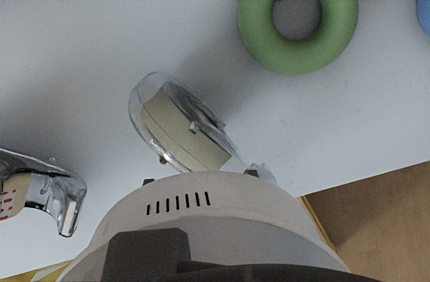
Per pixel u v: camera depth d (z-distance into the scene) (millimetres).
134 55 252
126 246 58
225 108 263
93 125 264
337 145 271
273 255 69
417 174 849
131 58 253
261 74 257
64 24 247
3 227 283
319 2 246
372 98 263
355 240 890
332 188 854
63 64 253
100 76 256
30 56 251
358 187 855
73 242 288
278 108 263
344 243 891
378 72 258
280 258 69
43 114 262
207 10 246
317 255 77
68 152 269
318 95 262
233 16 247
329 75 258
